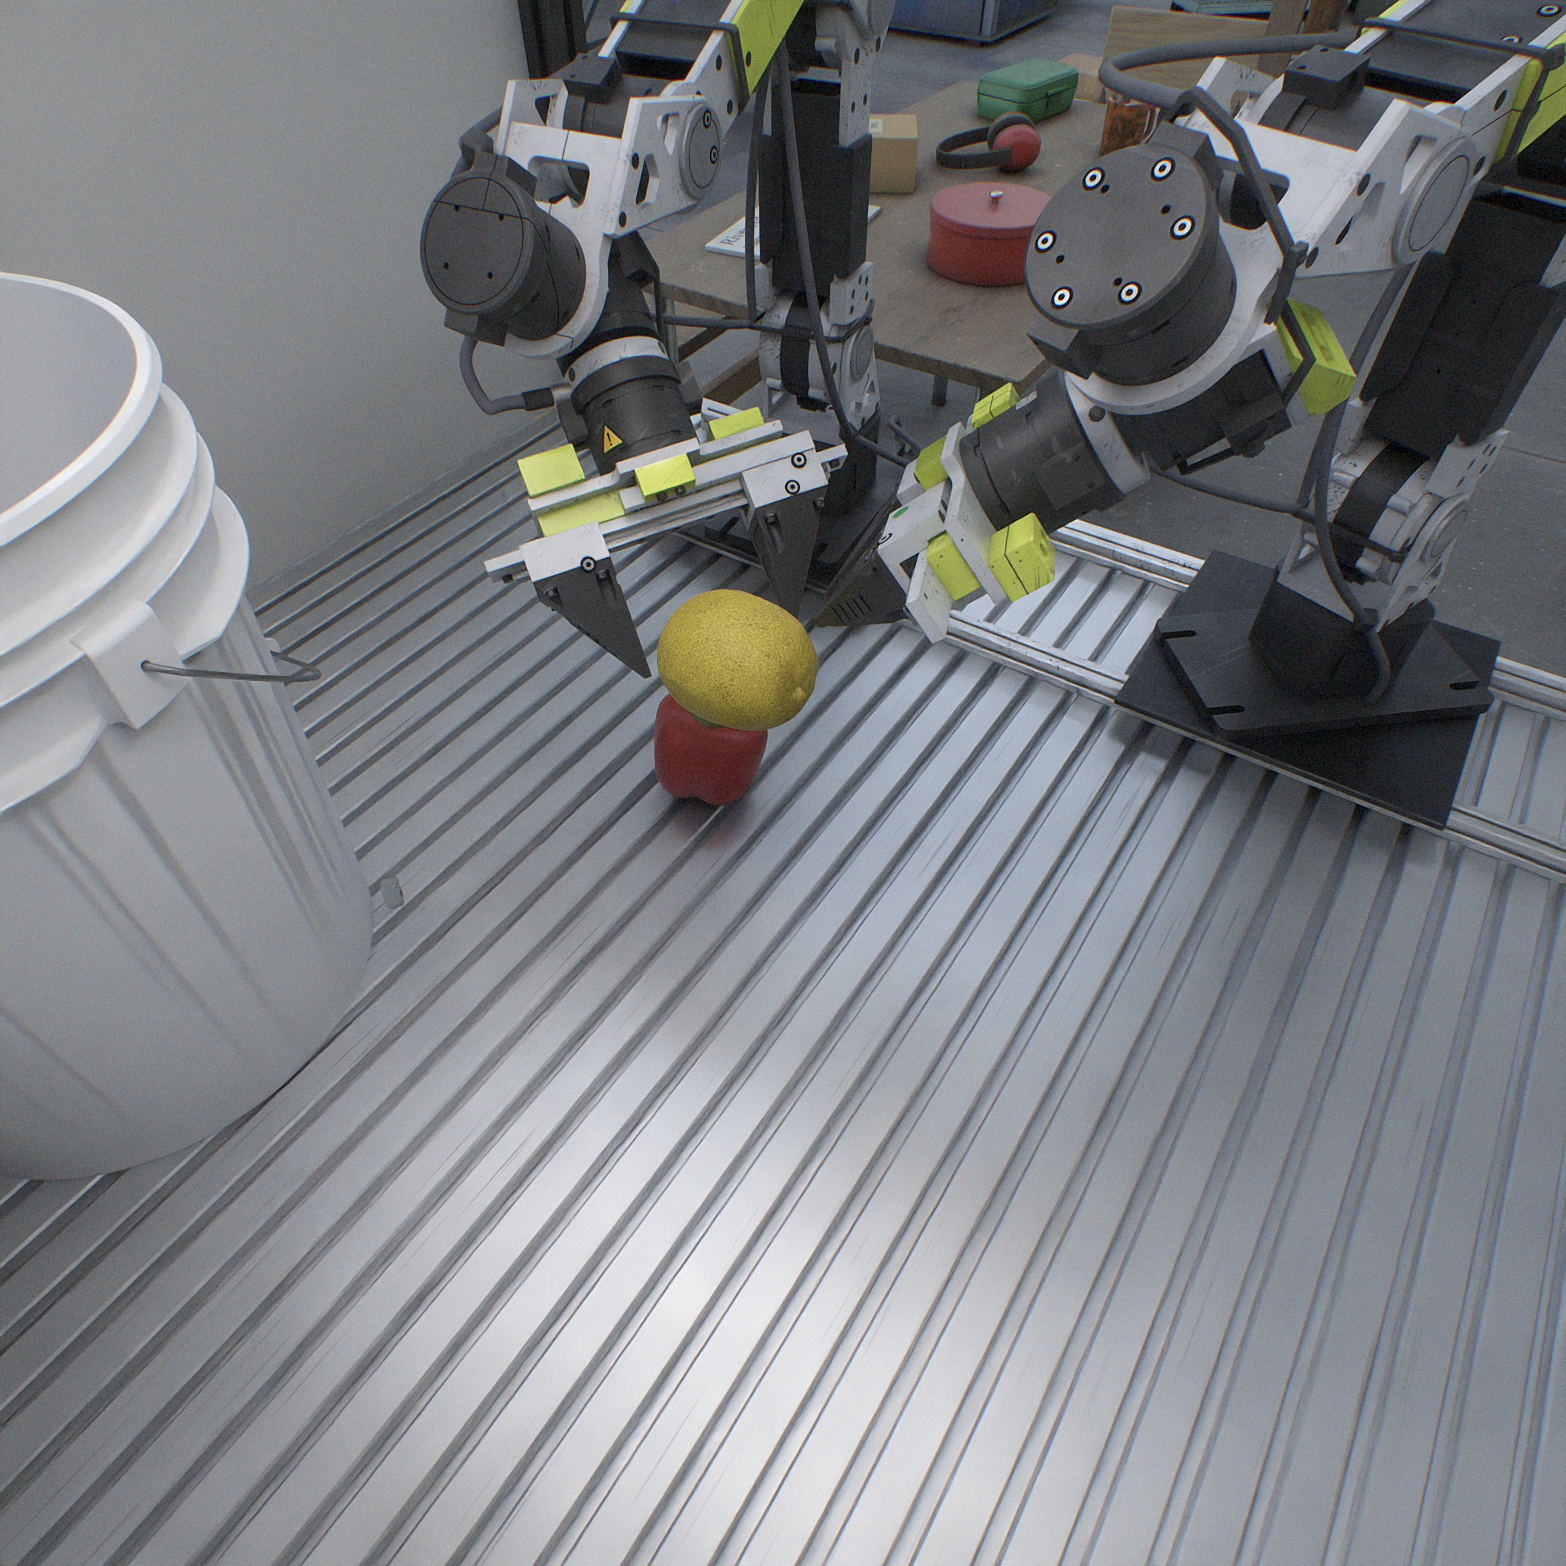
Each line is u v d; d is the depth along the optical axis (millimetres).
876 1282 525
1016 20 5587
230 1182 549
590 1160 556
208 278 763
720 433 569
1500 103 386
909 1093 581
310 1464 463
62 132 652
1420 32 403
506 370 1040
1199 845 701
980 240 1572
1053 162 2016
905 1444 467
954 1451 475
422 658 836
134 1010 478
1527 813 720
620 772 750
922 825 723
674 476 529
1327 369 411
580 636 868
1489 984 627
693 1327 501
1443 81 389
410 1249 525
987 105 2184
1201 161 333
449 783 756
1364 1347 493
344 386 894
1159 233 330
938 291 1609
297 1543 447
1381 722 741
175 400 463
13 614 353
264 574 904
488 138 496
